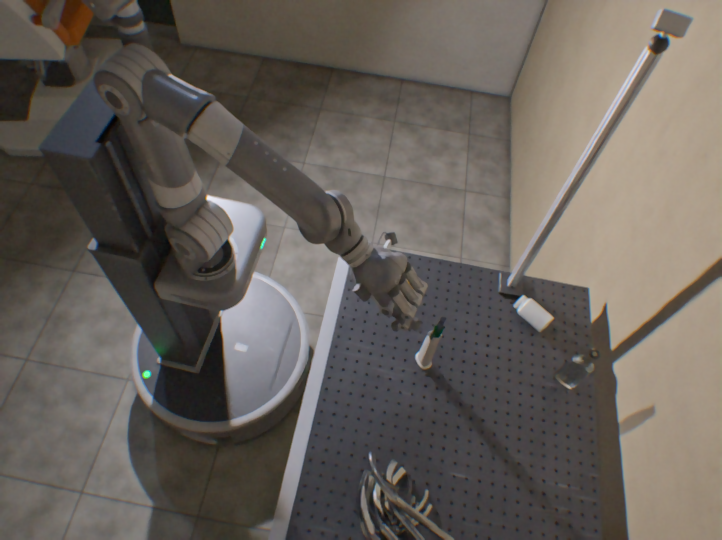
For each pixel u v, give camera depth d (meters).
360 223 2.379
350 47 2.827
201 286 1.228
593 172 1.531
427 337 1.062
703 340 0.896
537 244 1.124
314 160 2.568
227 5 2.730
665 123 1.154
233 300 1.257
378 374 1.139
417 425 1.085
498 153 2.686
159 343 1.553
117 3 0.790
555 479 1.045
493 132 2.768
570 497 1.028
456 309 1.240
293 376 1.698
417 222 2.406
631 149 1.305
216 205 1.159
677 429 0.923
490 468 1.048
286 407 1.738
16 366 1.909
